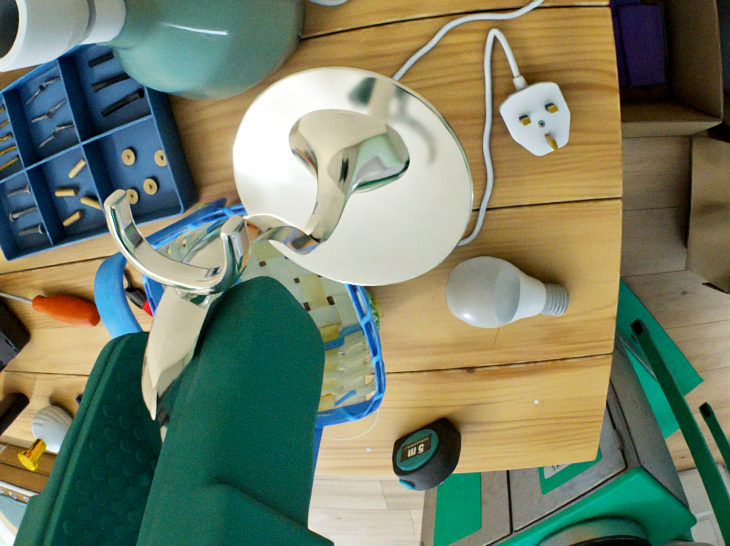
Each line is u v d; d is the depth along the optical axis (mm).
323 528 1870
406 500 1701
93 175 408
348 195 153
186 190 410
